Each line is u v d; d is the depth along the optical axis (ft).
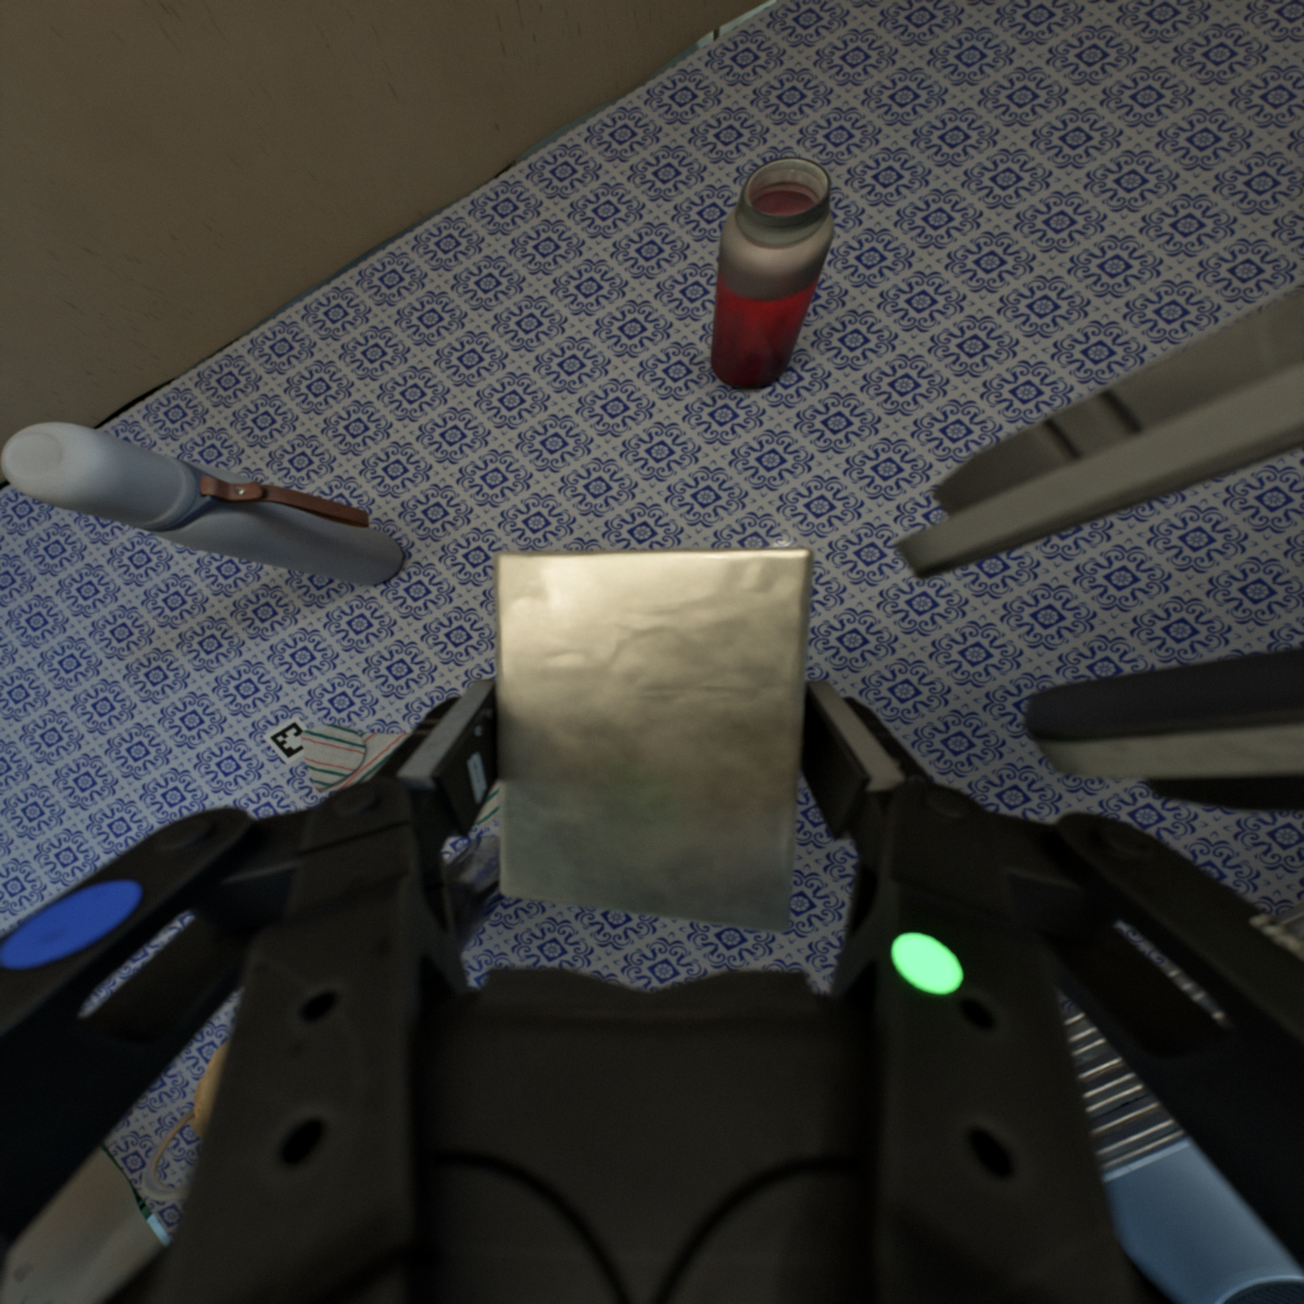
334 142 1.206
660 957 1.285
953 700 1.245
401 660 1.399
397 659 1.400
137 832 1.455
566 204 1.419
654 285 1.380
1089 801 1.201
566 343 1.398
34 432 0.688
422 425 1.429
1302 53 1.240
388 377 1.448
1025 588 1.241
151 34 0.933
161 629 1.481
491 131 1.344
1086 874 0.171
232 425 1.492
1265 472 1.199
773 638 0.255
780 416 1.326
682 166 1.390
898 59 1.343
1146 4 1.284
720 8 1.359
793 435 1.320
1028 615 1.237
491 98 1.280
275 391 1.483
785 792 0.265
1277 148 1.234
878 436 1.297
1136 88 1.276
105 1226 1.327
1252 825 1.164
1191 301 1.236
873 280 1.319
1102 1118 1.156
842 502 1.298
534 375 1.402
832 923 1.247
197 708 1.456
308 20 1.009
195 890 0.167
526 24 1.190
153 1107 1.406
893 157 1.331
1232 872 1.163
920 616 1.263
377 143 1.248
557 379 1.395
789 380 1.328
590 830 0.291
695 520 1.335
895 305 1.310
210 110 1.059
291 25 1.005
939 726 1.245
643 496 1.352
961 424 1.277
